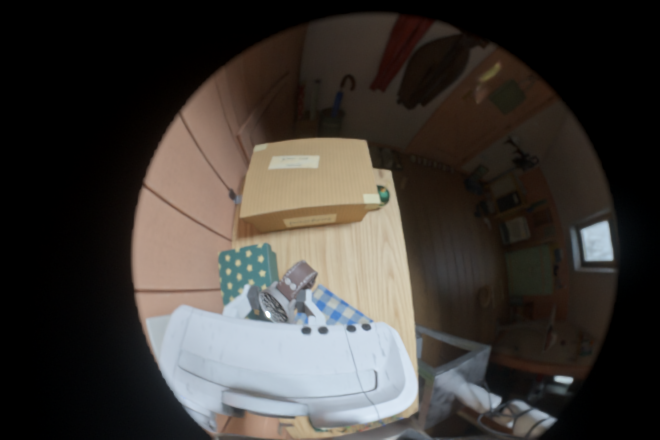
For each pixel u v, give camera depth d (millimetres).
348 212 317
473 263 1627
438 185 1627
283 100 379
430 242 1428
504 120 759
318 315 115
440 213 1546
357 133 1183
